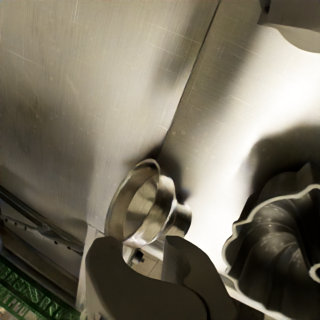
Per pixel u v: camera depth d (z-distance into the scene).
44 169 0.528
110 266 0.139
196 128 0.338
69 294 1.032
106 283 0.123
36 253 1.024
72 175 0.496
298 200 0.318
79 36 0.337
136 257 0.692
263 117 0.294
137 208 0.420
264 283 0.349
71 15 0.325
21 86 0.434
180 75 0.311
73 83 0.383
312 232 0.283
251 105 0.294
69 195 0.536
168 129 0.360
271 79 0.269
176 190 0.406
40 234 0.803
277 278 0.365
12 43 0.393
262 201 0.245
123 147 0.406
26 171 0.565
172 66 0.309
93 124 0.408
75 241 0.816
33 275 0.978
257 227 0.368
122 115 0.376
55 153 0.485
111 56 0.334
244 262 0.344
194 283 0.129
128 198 0.423
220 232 0.413
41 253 1.031
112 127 0.395
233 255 0.321
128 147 0.402
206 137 0.339
